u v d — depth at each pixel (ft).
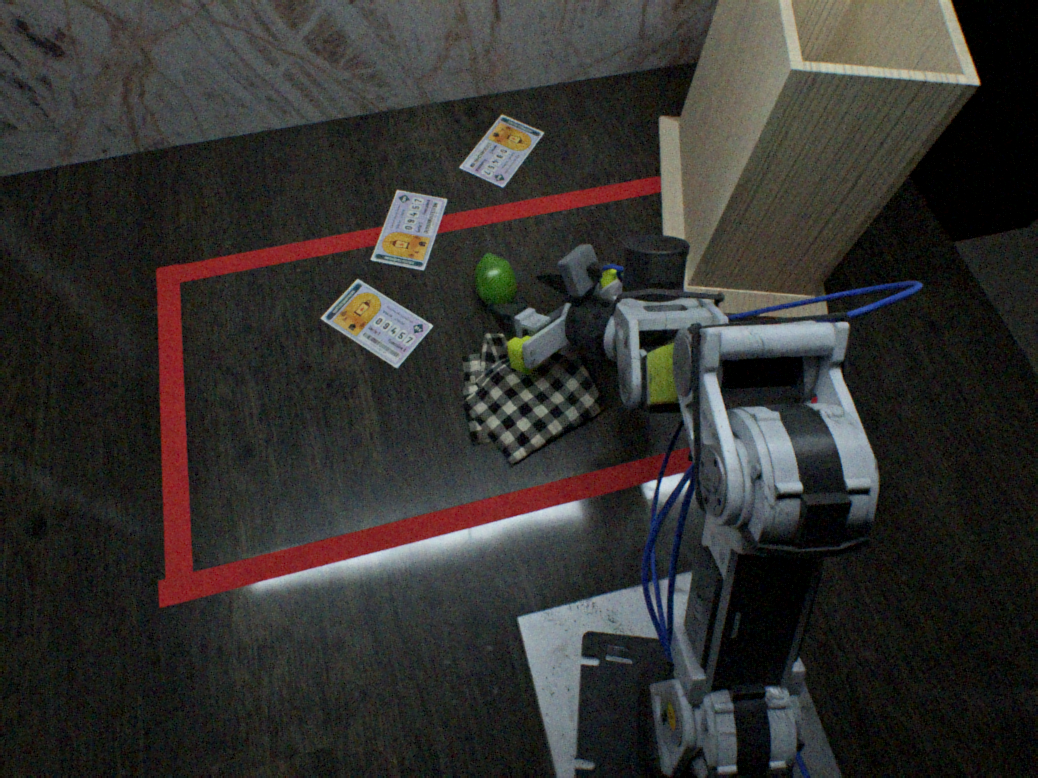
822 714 1.895
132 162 2.734
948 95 1.620
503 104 2.917
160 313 2.423
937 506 2.169
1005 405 2.334
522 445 2.194
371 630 1.971
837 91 1.639
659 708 1.611
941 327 2.468
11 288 2.459
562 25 2.716
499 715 1.880
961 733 1.879
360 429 2.245
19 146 2.591
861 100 1.656
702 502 1.216
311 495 2.144
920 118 1.690
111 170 2.714
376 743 1.842
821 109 1.692
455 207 2.663
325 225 2.612
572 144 2.823
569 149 2.810
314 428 2.243
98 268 2.505
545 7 2.623
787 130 1.763
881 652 1.971
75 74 2.390
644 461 2.216
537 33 2.722
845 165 1.857
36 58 2.301
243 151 2.770
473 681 1.917
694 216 2.421
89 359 2.338
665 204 2.660
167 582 2.015
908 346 2.430
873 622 2.008
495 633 1.975
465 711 1.882
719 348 1.147
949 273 2.576
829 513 1.012
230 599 2.000
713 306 1.782
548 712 1.837
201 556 2.053
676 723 1.424
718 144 2.176
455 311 2.453
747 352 1.155
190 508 2.117
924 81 1.591
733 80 2.059
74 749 1.816
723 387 1.218
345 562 2.055
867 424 2.291
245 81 2.591
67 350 2.352
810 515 1.011
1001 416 2.315
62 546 2.055
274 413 2.264
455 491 2.160
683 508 1.361
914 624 2.007
